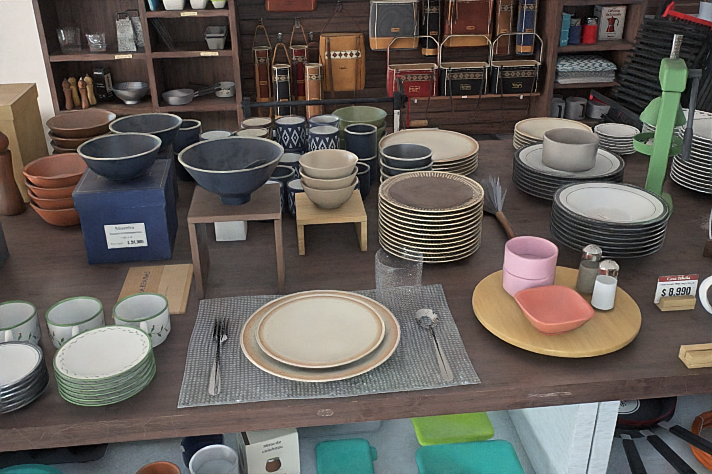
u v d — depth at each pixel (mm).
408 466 1457
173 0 4199
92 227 1370
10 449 994
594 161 1662
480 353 1128
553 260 1181
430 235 1374
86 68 4587
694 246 1455
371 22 4503
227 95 4623
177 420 1004
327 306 1211
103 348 1060
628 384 1069
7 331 1092
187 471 1449
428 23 4541
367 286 1320
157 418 999
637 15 4545
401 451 1496
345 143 1727
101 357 1040
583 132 1713
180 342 1161
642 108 3571
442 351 1114
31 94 1723
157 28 4328
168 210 1425
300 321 1177
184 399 1027
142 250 1407
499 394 1049
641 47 3612
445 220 1324
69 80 4403
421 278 1345
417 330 1184
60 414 1004
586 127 1958
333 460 1462
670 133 1486
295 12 4569
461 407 1052
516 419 1545
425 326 1192
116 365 1021
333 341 1124
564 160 1640
